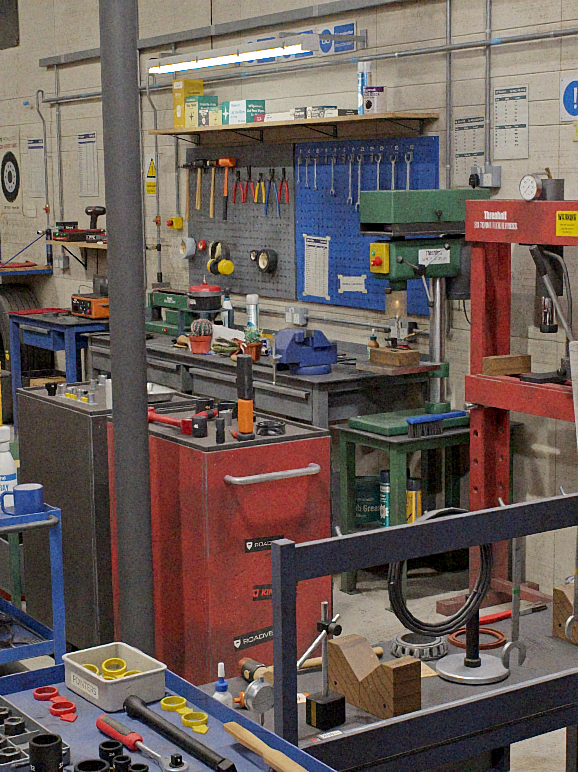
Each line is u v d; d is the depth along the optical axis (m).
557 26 5.539
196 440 4.130
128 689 2.443
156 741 2.307
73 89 9.359
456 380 6.269
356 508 6.382
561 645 3.043
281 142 7.286
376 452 6.833
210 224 7.936
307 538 4.199
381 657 2.986
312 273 7.112
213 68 7.800
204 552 4.030
